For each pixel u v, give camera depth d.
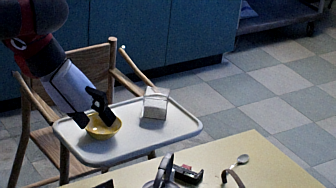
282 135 3.528
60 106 1.470
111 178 1.874
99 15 3.416
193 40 3.859
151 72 3.897
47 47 1.366
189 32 3.812
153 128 2.105
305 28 4.773
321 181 3.209
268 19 4.441
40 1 1.209
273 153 2.057
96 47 2.359
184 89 3.850
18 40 1.314
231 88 3.913
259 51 4.378
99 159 1.940
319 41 4.602
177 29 3.751
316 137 3.543
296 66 4.239
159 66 3.812
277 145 3.441
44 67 1.376
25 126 2.338
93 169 2.224
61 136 2.005
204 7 3.782
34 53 1.357
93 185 1.840
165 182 1.638
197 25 3.819
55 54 1.379
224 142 2.084
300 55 4.383
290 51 4.421
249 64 4.201
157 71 3.919
